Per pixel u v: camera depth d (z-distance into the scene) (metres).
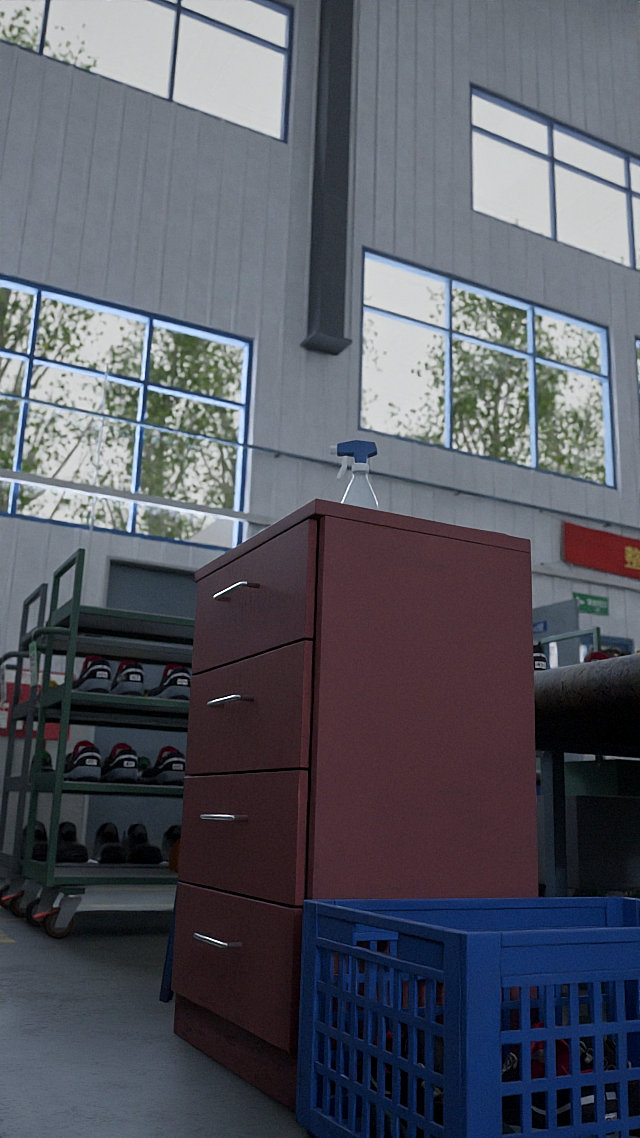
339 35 8.046
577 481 8.515
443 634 1.630
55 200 6.790
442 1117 1.122
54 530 6.308
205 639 1.951
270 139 7.762
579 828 2.491
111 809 6.178
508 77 9.240
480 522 7.924
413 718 1.568
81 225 6.841
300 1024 1.322
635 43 10.277
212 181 7.445
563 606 7.146
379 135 8.328
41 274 6.644
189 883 1.868
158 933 3.358
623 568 8.506
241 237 7.434
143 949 2.957
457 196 8.593
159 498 6.626
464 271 8.437
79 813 5.983
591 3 10.080
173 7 7.686
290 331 7.476
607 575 8.420
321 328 7.323
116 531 6.516
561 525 8.319
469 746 1.606
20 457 6.336
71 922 3.149
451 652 1.629
